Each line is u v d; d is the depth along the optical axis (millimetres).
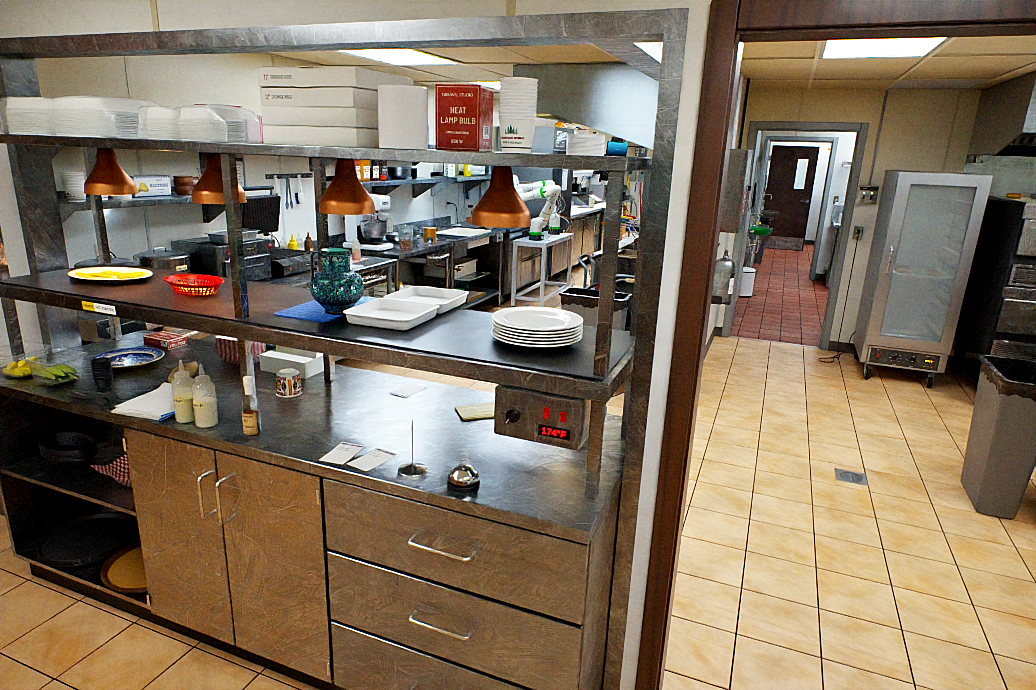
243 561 2090
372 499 1811
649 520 1861
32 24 2277
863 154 5865
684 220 1613
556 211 8270
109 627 2470
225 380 2462
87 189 2328
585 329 2035
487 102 1811
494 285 7735
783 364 5924
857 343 5859
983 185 4866
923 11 1316
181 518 2155
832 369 5830
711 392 5155
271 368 2560
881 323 5364
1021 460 3334
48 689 2185
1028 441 3296
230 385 2414
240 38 1962
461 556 1696
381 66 5320
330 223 5709
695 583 2844
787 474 3857
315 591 1997
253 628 2159
